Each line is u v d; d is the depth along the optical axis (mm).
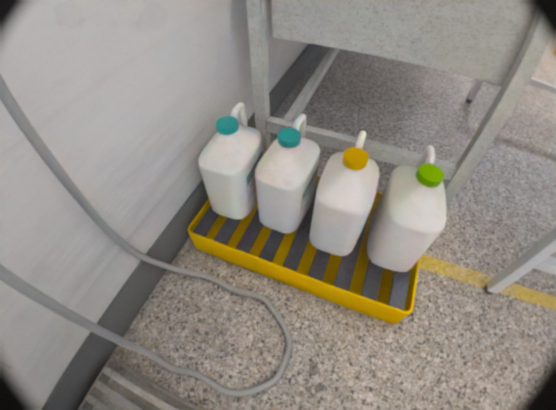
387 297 779
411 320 742
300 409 620
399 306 670
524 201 991
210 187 743
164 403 577
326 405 624
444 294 784
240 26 825
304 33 738
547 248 566
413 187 591
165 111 644
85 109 451
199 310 768
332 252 747
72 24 377
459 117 1317
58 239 471
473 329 718
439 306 763
